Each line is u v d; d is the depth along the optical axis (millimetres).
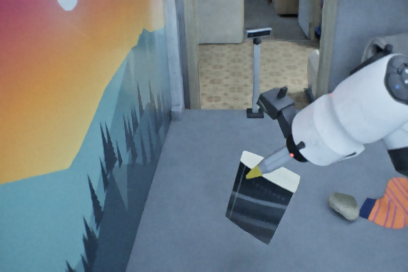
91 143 578
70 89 499
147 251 795
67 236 484
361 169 1022
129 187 792
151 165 1004
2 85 339
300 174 1015
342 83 449
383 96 389
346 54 2595
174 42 1203
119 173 723
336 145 466
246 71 3905
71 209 500
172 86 1285
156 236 834
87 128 562
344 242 794
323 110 469
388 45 472
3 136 342
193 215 891
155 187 987
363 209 878
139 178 877
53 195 448
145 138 937
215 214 892
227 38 4702
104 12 624
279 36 4993
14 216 358
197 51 2708
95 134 596
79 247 522
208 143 1167
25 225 379
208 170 1046
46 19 422
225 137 1195
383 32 2486
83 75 543
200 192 965
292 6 5841
